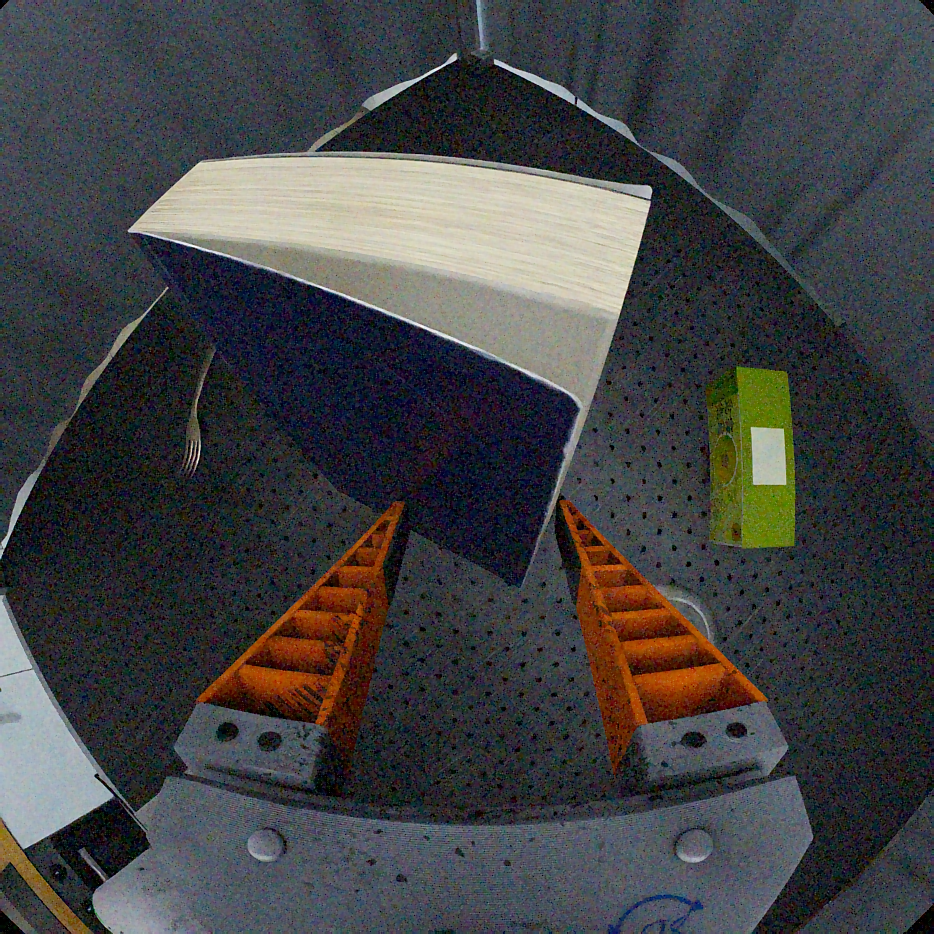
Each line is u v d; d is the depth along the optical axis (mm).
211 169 86
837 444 438
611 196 67
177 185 85
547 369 73
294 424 158
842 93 220
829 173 312
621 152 507
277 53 378
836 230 358
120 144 329
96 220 376
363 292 73
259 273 68
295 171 78
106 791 662
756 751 58
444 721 447
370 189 72
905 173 221
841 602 415
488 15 459
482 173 72
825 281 434
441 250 63
